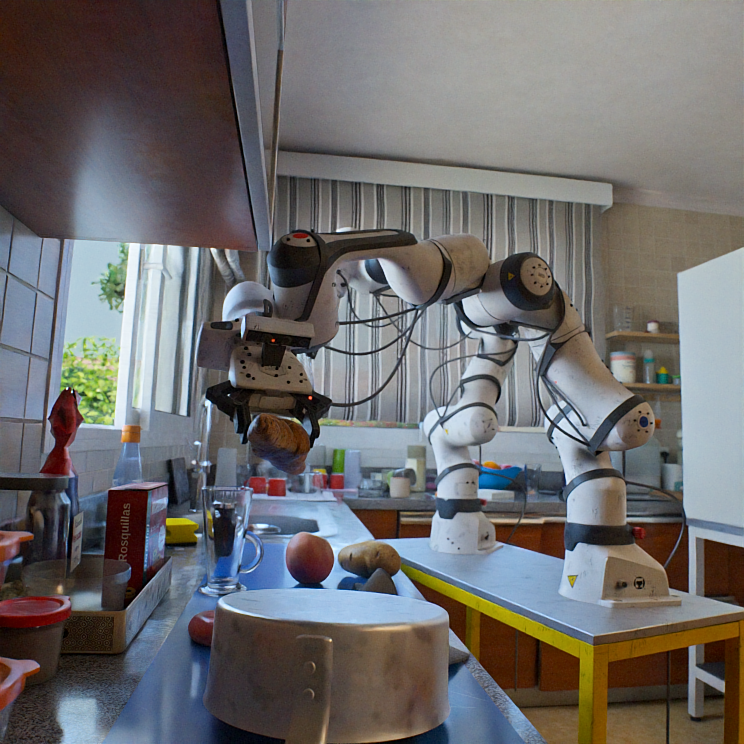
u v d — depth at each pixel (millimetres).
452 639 694
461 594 1229
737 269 2204
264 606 462
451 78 2376
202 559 1095
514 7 1957
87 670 555
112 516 763
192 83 488
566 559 1146
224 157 621
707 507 2296
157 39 431
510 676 2378
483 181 3095
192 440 2418
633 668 2405
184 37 429
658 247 3368
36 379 914
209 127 559
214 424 2737
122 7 397
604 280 3298
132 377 1633
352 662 406
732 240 3441
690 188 3280
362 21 2058
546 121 2668
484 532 1595
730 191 3287
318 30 2113
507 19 2018
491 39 2127
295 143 2961
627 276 3320
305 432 699
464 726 470
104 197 734
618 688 2484
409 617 452
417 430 3105
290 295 874
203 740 432
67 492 808
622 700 2480
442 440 1631
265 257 3028
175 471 1954
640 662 2412
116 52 447
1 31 421
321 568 915
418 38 2139
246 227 831
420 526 2367
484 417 1529
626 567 1082
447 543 1549
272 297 946
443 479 1592
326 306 898
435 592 2359
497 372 1651
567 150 2926
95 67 466
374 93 2503
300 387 751
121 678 542
